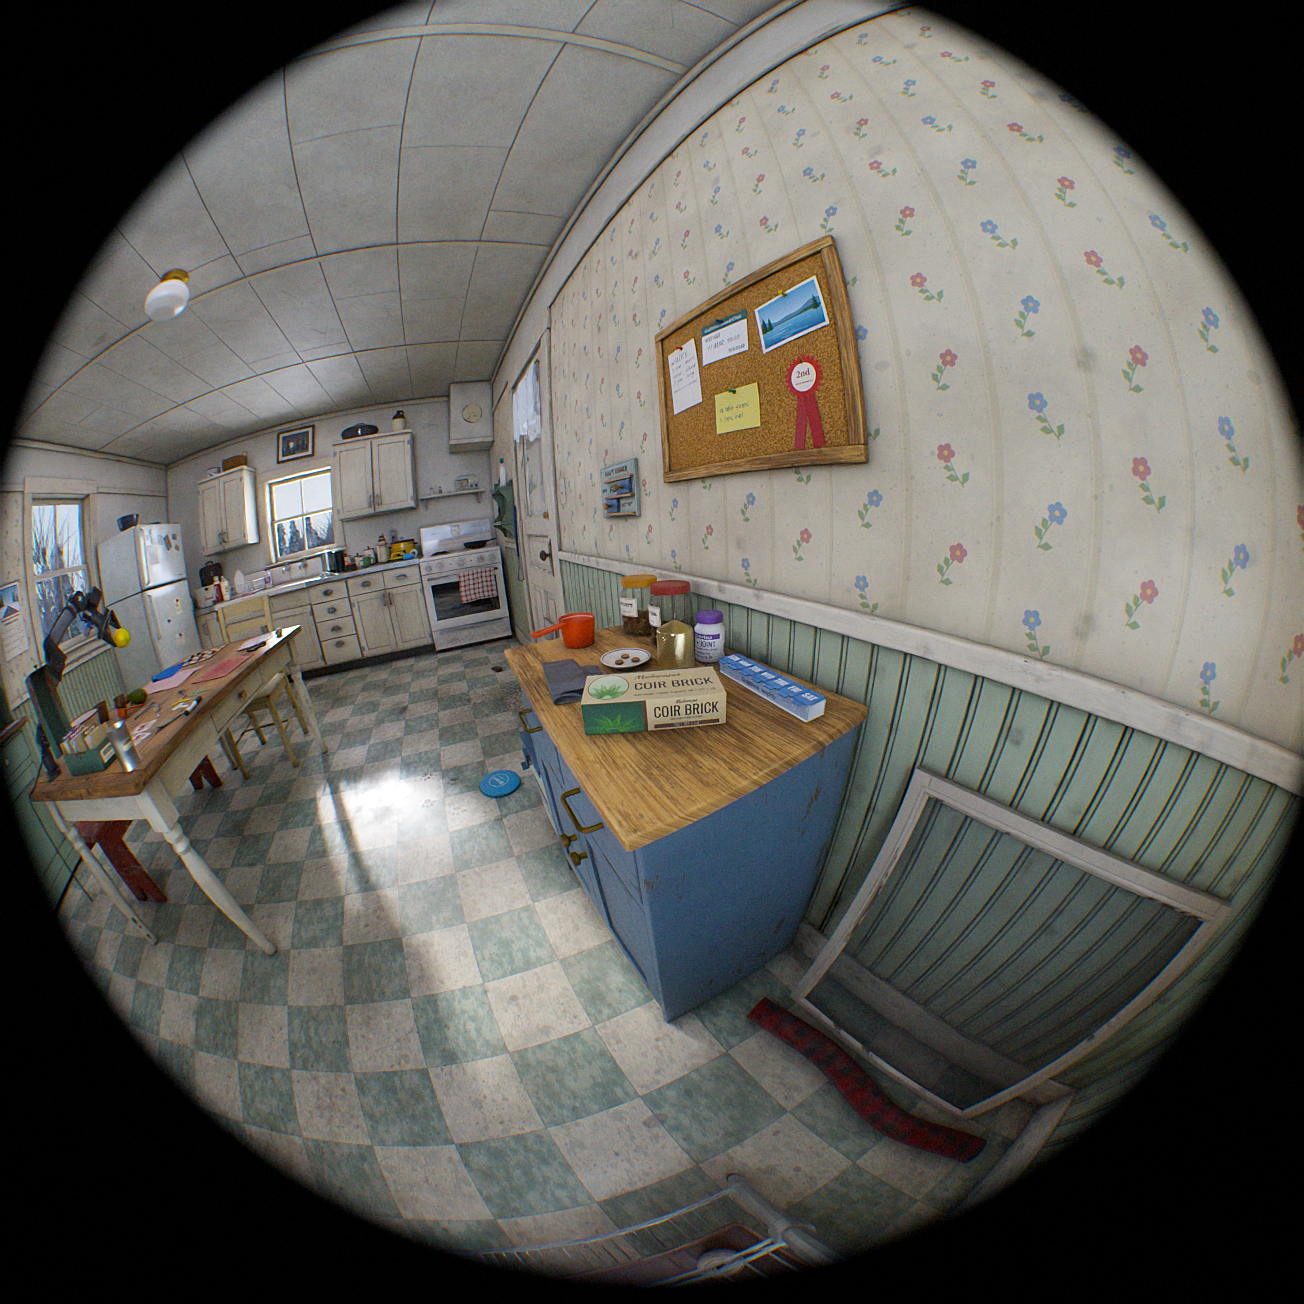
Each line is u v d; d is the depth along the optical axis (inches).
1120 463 6.91
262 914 22.87
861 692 22.09
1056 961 7.66
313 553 114.68
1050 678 11.27
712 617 28.70
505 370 98.78
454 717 83.53
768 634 28.93
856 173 10.32
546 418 65.28
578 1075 16.90
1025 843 11.77
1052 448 9.76
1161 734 5.76
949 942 15.34
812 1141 7.97
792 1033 18.78
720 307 24.24
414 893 35.98
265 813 41.61
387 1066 12.29
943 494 15.47
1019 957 9.39
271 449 91.63
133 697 18.82
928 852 17.91
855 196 11.52
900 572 18.74
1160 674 6.34
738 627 31.65
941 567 16.49
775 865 21.39
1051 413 9.21
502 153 22.69
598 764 18.04
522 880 41.03
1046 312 7.10
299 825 41.95
